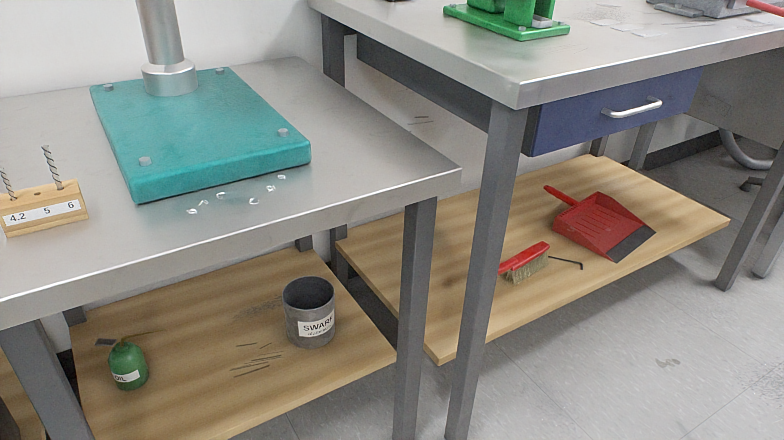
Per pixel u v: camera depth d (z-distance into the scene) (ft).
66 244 2.098
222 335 4.035
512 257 4.625
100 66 3.510
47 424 2.292
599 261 4.947
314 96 3.489
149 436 3.317
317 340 3.921
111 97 3.021
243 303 4.331
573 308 5.488
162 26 2.902
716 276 6.000
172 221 2.252
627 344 5.095
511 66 2.562
